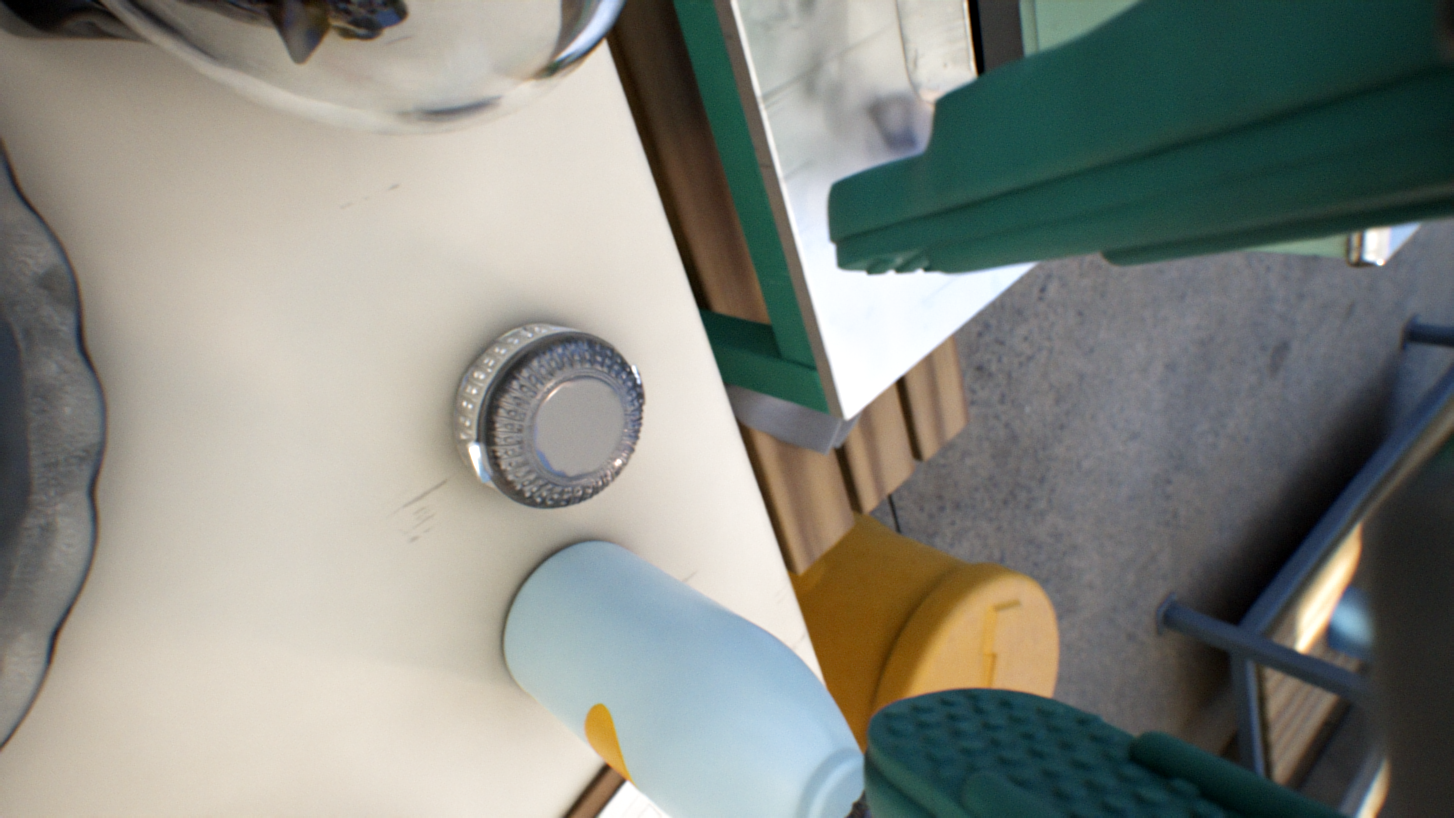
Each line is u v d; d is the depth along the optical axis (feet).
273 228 0.855
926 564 4.357
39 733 0.837
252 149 0.833
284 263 0.866
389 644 1.015
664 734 0.885
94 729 0.861
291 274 0.872
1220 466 8.802
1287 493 9.999
